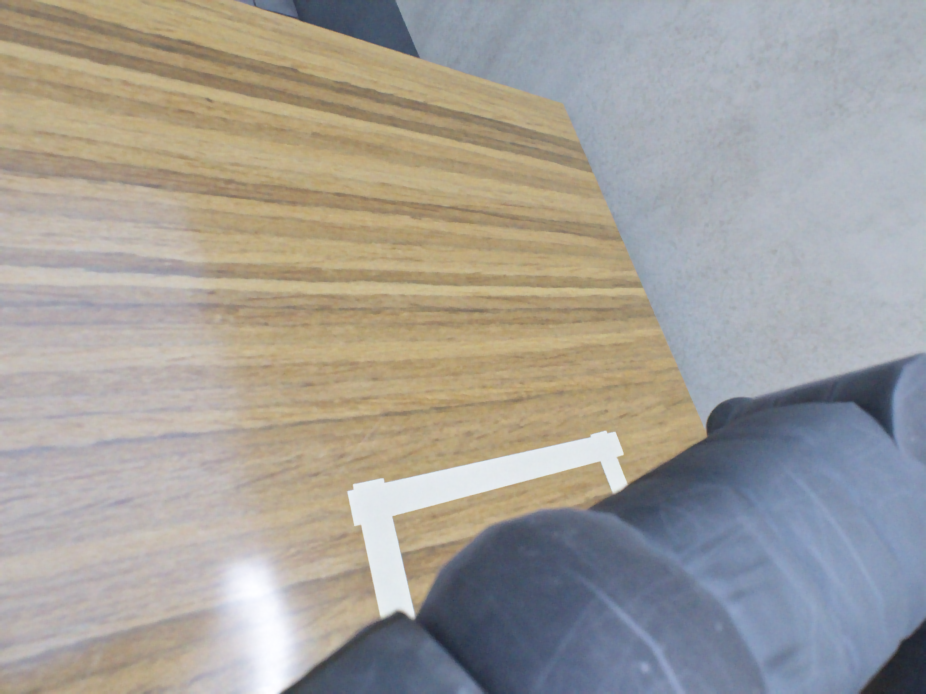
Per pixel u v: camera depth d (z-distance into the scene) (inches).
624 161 35.08
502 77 42.94
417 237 23.57
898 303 24.64
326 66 25.15
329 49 25.78
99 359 15.01
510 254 26.45
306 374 18.09
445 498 18.87
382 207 23.22
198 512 14.71
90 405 14.43
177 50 20.97
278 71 23.38
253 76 22.49
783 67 27.10
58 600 12.46
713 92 30.00
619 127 35.05
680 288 33.10
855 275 25.82
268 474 16.09
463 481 19.55
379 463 18.13
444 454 19.62
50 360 14.39
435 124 27.69
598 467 23.47
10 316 14.33
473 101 30.46
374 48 27.68
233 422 16.19
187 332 16.60
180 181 18.65
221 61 21.91
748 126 28.78
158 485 14.48
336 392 18.40
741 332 30.49
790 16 26.57
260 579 14.82
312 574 15.57
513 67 41.85
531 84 40.60
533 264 27.08
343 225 21.66
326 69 25.07
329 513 16.55
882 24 23.81
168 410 15.39
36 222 15.65
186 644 13.36
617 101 34.92
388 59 27.92
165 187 18.26
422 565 17.42
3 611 11.91
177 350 16.22
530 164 30.82
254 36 23.50
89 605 12.71
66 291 15.30
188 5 22.25
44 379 14.13
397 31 53.79
